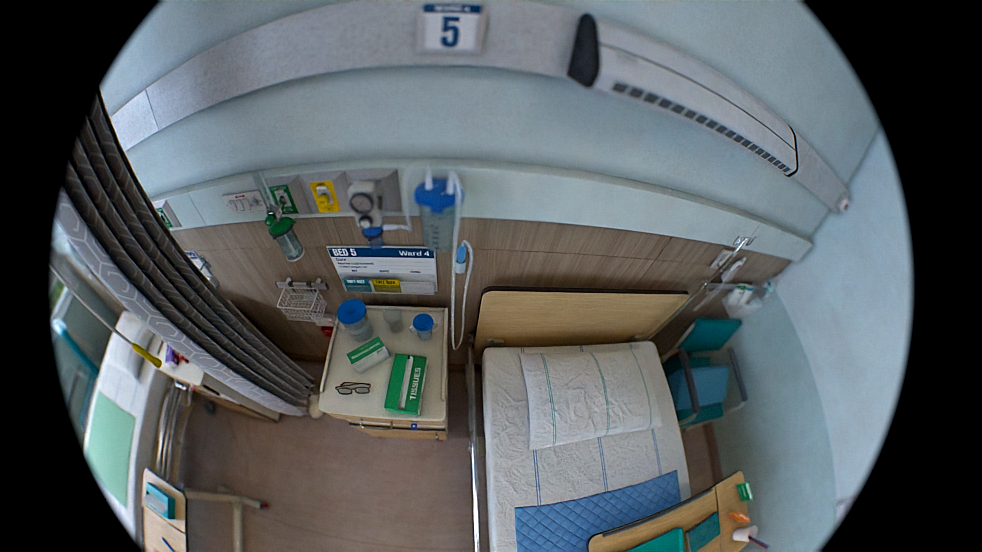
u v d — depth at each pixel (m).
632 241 0.930
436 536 1.191
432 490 1.370
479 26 0.377
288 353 1.677
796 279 0.992
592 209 0.767
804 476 0.606
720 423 1.489
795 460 0.728
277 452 1.333
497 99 0.561
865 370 0.416
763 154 0.429
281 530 1.008
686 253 0.984
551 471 0.899
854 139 0.331
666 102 0.388
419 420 0.904
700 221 0.789
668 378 1.426
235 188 0.607
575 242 0.933
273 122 0.528
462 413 1.688
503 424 1.006
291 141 0.585
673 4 0.308
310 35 0.344
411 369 0.942
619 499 0.818
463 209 0.760
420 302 1.196
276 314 1.254
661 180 0.731
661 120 0.572
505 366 1.160
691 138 0.600
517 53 0.431
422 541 1.161
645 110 0.557
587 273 1.074
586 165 0.707
